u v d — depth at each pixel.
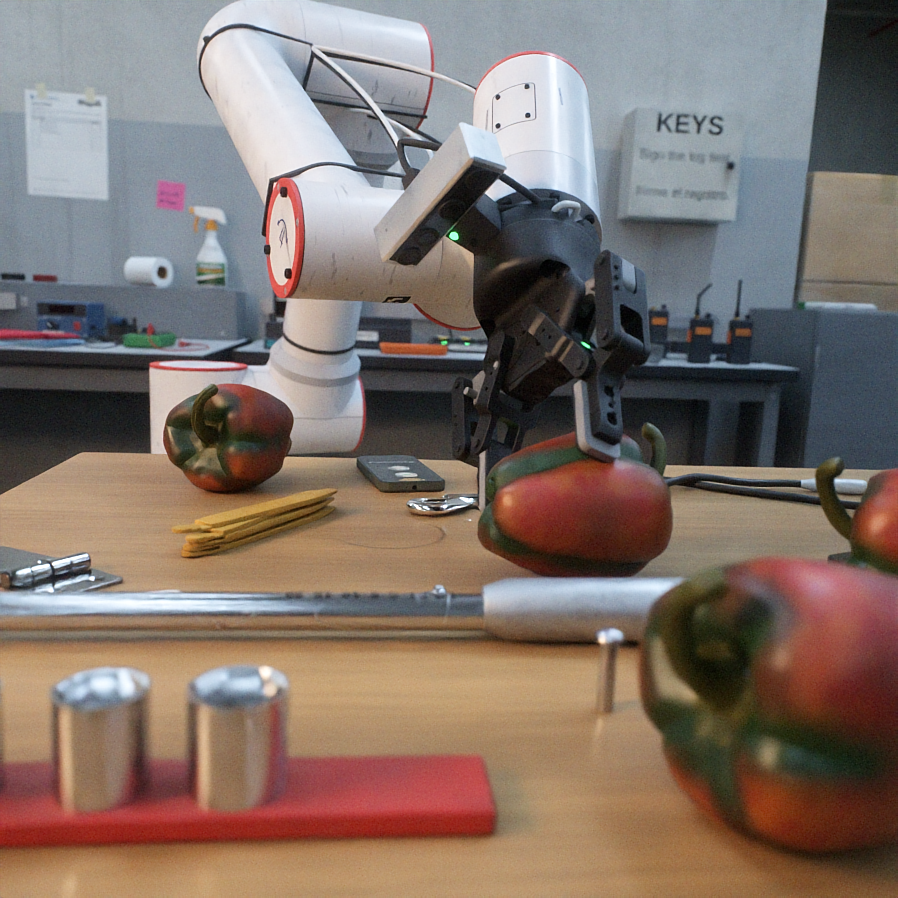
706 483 0.658
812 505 0.623
